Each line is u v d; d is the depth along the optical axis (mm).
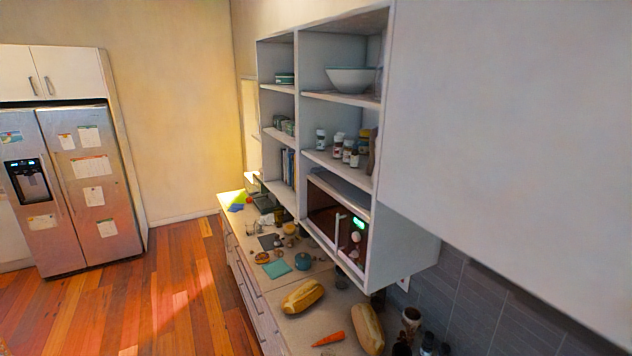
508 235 542
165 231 3801
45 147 2524
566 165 445
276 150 1970
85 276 2975
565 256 465
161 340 2283
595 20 390
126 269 3082
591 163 418
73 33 2902
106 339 2288
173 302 2653
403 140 745
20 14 2686
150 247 3461
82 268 3013
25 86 2433
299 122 1321
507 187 529
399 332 1366
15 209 2561
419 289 1325
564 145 443
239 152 4154
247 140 3876
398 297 1472
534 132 476
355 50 1341
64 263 2886
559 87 437
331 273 1756
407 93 708
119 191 2916
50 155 2561
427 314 1304
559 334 833
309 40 1218
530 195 497
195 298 2701
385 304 1528
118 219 2996
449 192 644
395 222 977
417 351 1275
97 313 2529
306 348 1285
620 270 408
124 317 2491
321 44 1250
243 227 2256
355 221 1042
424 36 638
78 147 2636
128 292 2767
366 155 1286
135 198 3221
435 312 1258
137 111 3385
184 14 3300
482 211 581
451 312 1180
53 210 2699
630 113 375
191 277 2971
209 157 3969
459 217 632
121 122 3193
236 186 4304
